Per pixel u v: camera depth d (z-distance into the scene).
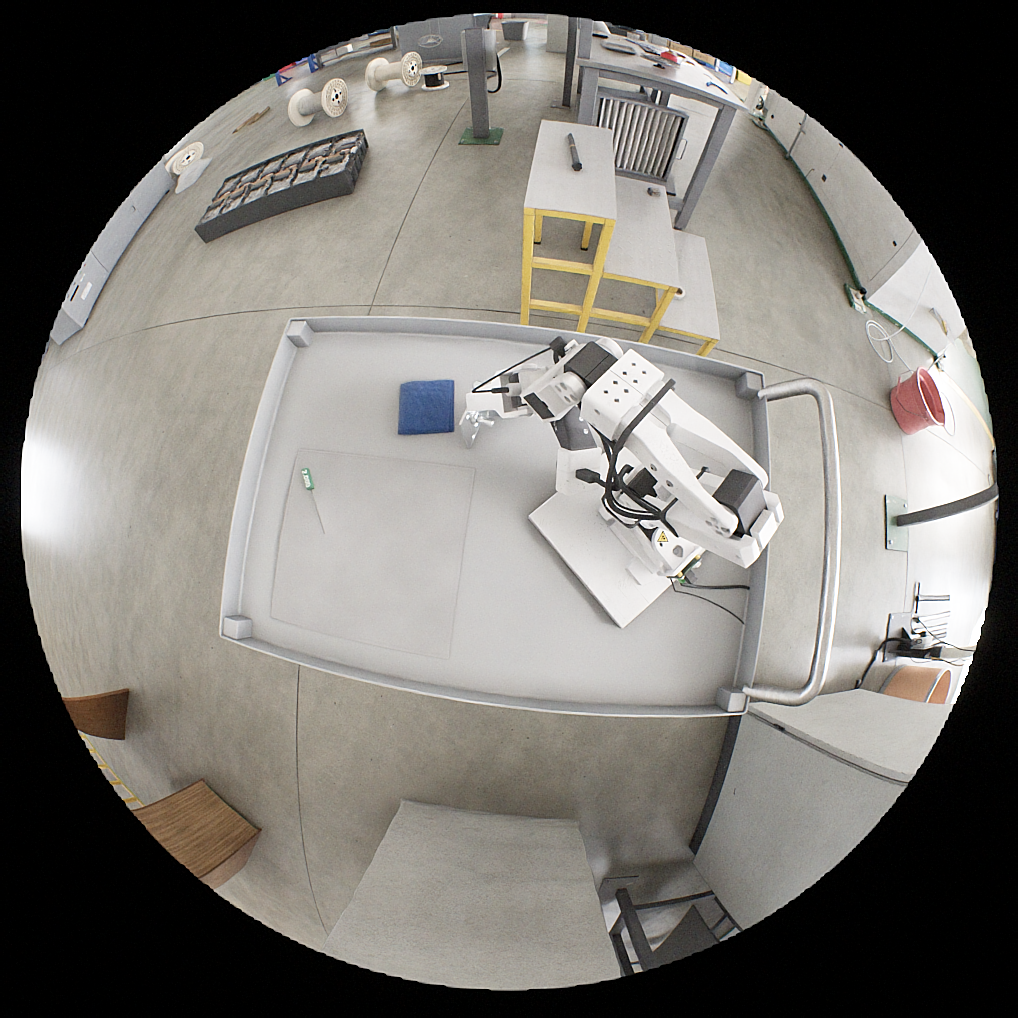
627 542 0.458
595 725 1.155
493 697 0.445
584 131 0.851
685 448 0.511
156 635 1.193
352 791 1.111
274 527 0.498
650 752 1.133
